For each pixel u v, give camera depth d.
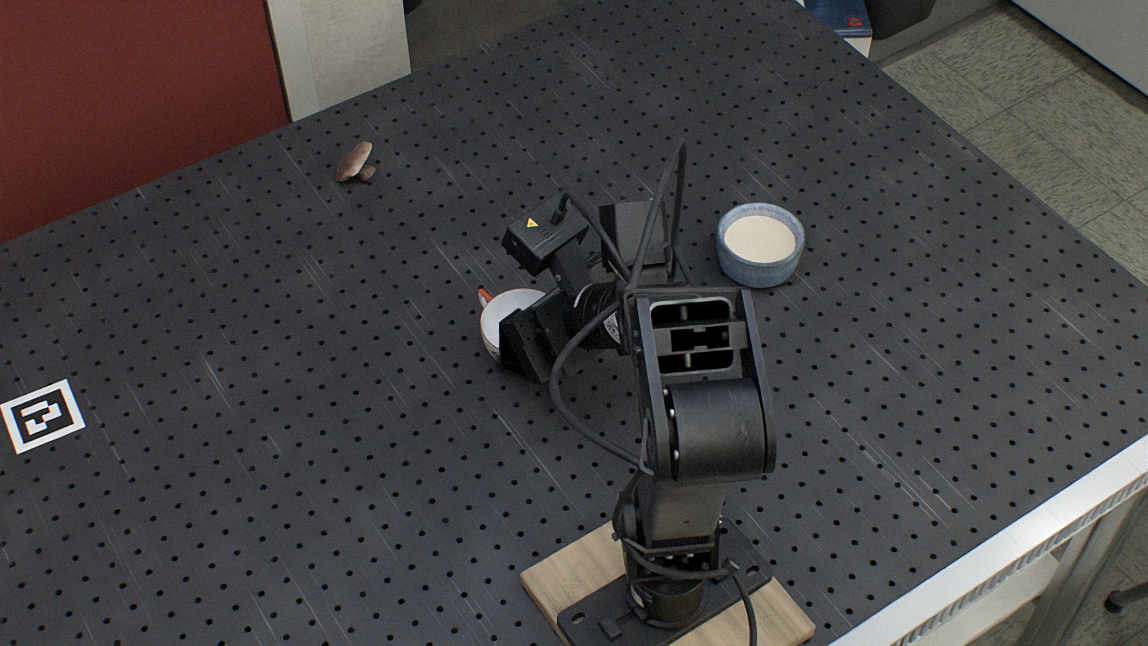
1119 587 2.088
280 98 1.971
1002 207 1.582
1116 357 1.444
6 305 1.492
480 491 1.339
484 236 1.553
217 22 1.823
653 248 1.197
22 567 1.285
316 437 1.379
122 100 1.816
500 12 2.961
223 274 1.516
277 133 1.659
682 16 1.801
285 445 1.373
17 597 1.266
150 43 1.784
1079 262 1.529
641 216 1.204
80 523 1.315
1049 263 1.528
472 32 2.918
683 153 1.086
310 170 1.619
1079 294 1.499
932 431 1.384
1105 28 2.738
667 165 0.998
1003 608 1.807
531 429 1.385
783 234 1.506
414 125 1.669
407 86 1.714
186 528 1.312
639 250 0.952
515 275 1.516
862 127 1.667
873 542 1.303
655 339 0.925
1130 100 2.785
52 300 1.492
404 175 1.614
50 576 1.279
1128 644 2.028
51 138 1.790
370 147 1.581
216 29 1.830
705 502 1.061
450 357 1.443
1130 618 2.055
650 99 1.699
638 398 0.952
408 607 1.260
